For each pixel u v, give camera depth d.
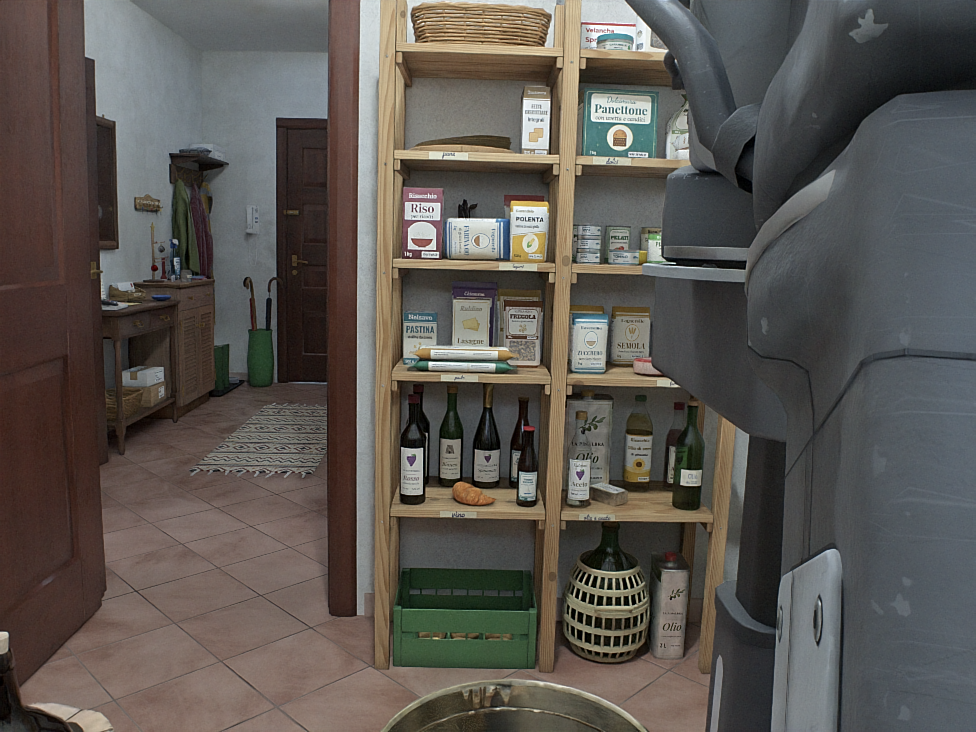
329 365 2.404
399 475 2.425
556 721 0.300
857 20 0.064
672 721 1.995
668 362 0.540
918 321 0.057
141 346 5.078
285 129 6.285
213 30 5.580
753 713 0.639
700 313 0.465
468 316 2.203
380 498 2.135
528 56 1.991
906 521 0.053
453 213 2.353
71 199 2.250
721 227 0.420
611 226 2.252
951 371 0.055
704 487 2.490
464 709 0.299
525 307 2.232
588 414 2.310
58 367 2.222
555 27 2.240
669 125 2.179
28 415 2.063
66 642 2.276
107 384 4.768
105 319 4.162
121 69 4.803
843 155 0.072
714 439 2.468
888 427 0.056
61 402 2.240
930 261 0.058
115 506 3.458
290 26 5.450
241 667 2.190
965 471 0.053
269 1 4.869
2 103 1.896
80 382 2.338
